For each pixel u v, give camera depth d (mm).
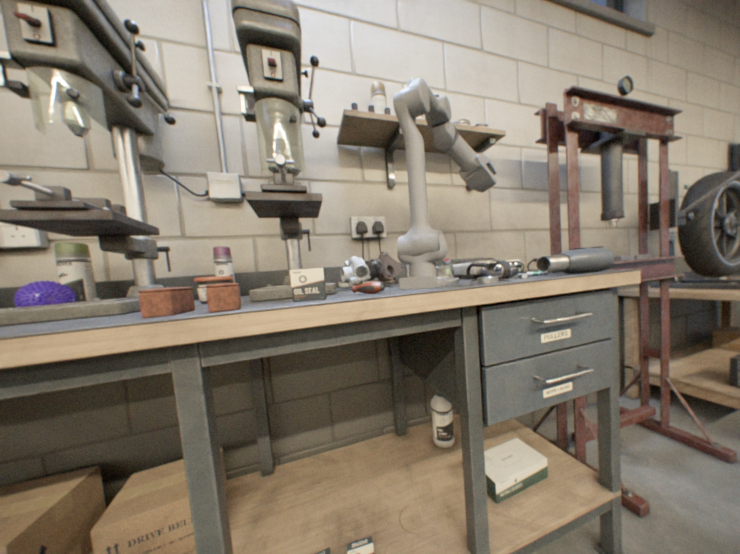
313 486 865
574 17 1448
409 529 694
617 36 1568
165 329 358
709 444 1149
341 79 1048
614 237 1631
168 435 905
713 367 1528
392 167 1101
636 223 1696
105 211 506
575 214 1029
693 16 1812
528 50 1352
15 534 555
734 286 1303
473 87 1253
